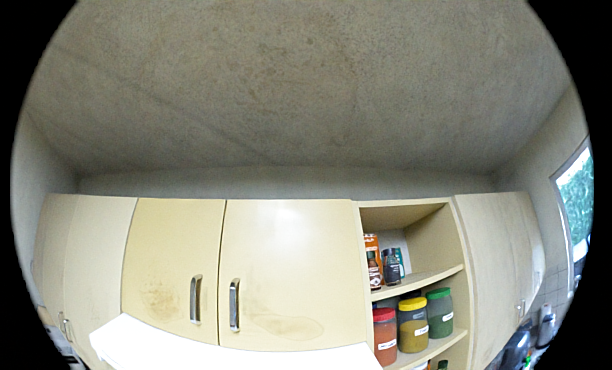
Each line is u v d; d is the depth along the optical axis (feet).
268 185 2.505
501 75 0.849
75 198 0.958
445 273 1.096
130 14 0.407
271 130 2.021
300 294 0.938
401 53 1.116
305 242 1.109
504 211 1.367
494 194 1.499
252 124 1.910
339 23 0.948
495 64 0.779
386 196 2.561
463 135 1.976
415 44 0.998
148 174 2.429
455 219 1.334
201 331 0.733
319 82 1.476
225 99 1.557
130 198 1.118
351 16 0.881
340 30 1.004
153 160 2.244
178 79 1.222
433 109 1.649
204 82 1.332
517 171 2.167
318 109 1.774
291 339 0.784
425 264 1.703
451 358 0.746
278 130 2.029
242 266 0.994
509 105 1.160
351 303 0.918
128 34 0.571
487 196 1.461
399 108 1.711
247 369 0.571
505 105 1.200
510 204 1.450
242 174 2.568
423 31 0.856
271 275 0.984
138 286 0.778
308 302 0.914
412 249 2.012
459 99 1.421
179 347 0.591
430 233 1.696
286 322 0.841
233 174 2.557
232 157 2.422
